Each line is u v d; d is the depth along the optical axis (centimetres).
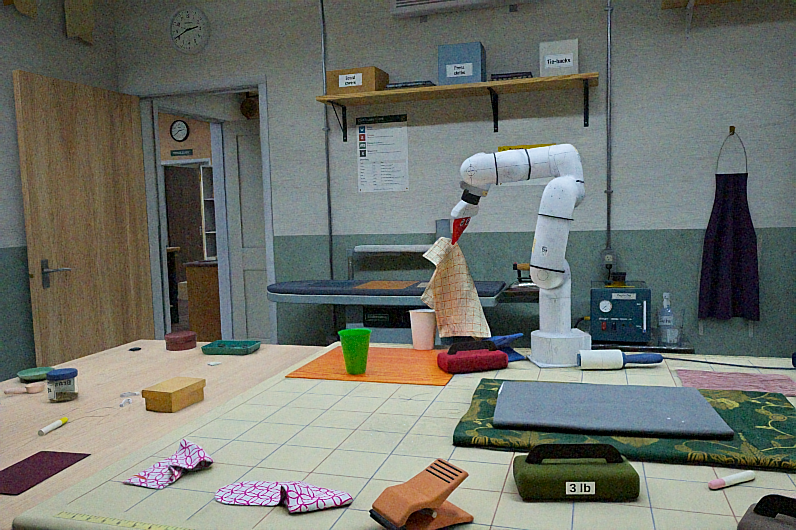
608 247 327.7
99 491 98.0
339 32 361.4
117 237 385.5
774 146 304.0
